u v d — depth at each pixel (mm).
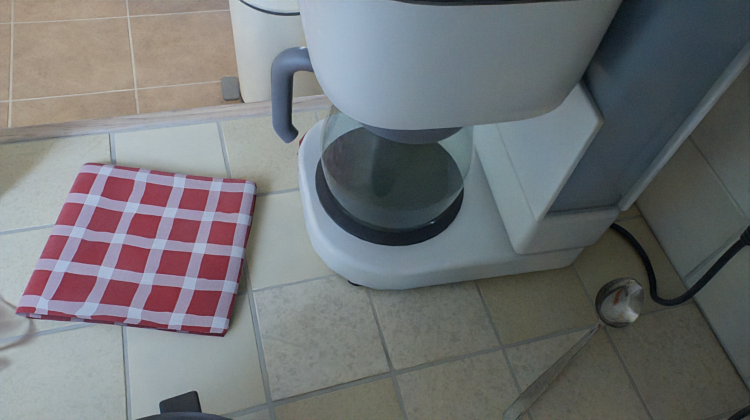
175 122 599
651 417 496
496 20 282
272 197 564
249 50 1585
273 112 481
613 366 516
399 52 289
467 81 312
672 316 551
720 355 536
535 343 517
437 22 276
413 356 496
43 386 446
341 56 305
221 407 454
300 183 543
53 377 450
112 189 534
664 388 511
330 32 301
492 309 530
